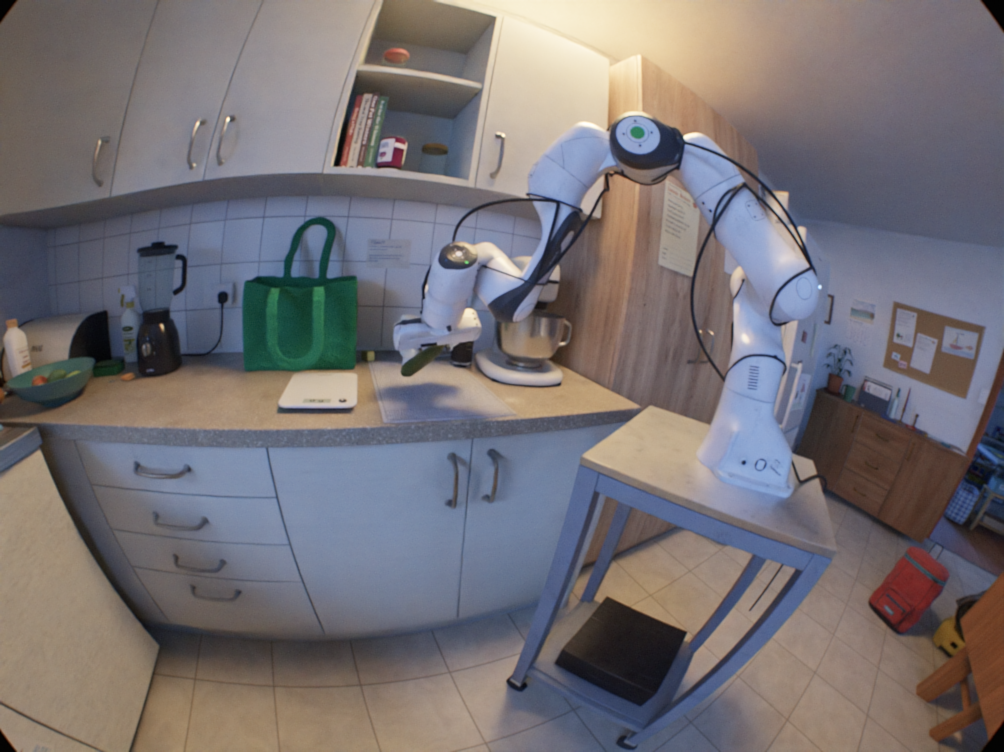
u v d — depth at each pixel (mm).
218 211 786
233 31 375
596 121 908
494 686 812
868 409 1646
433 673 836
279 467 602
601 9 758
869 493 1465
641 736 493
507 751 560
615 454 569
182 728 301
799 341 1229
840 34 343
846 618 753
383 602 813
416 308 1195
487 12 638
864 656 522
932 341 1133
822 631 751
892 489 1264
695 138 411
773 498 428
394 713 648
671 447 611
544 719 683
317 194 909
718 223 454
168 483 485
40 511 213
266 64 476
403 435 654
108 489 397
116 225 574
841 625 730
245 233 861
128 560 441
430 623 916
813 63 535
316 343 778
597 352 1132
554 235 580
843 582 981
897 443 1282
